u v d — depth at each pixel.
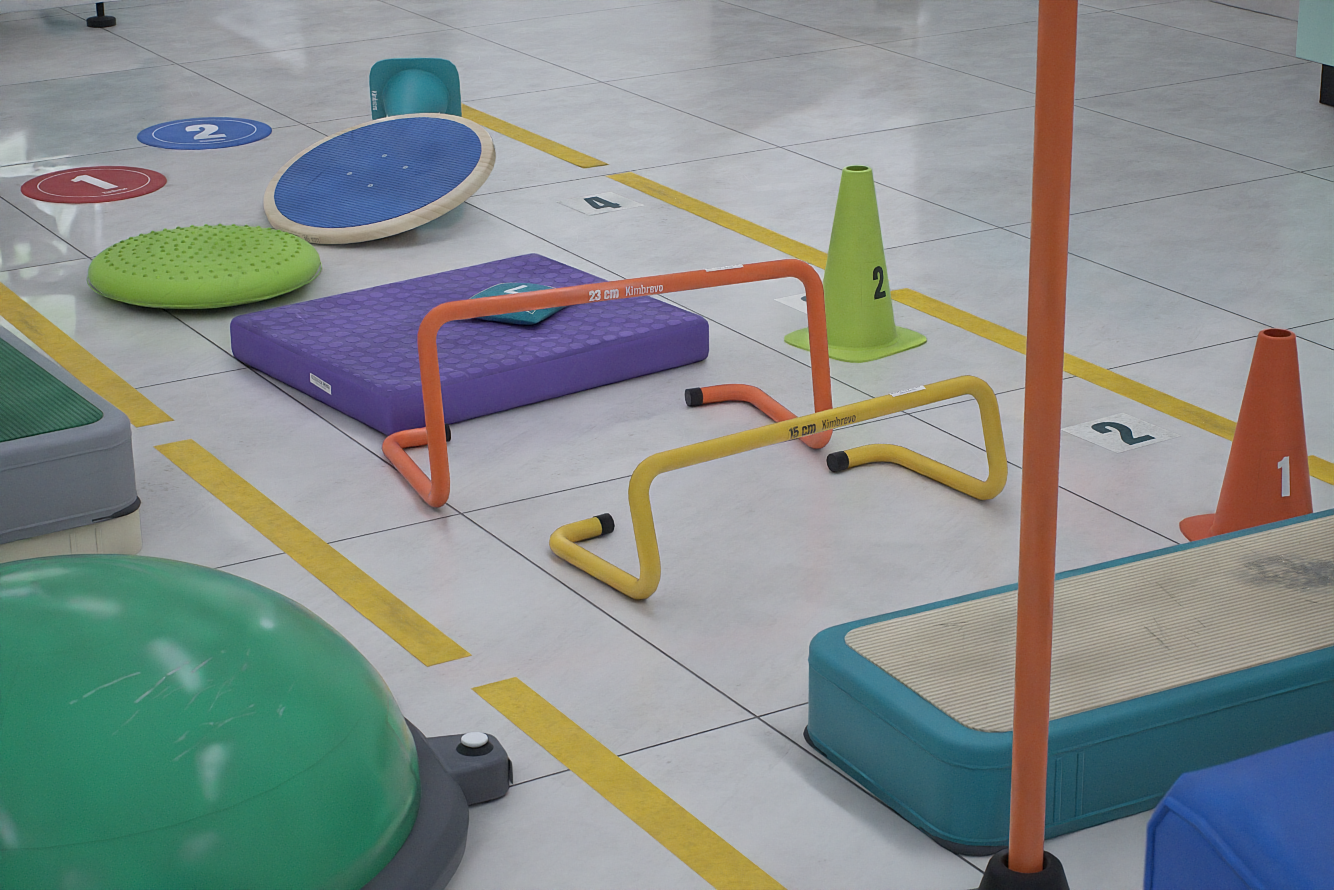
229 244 3.735
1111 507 2.930
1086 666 2.310
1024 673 1.934
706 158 4.411
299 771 2.038
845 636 2.376
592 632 2.634
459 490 3.002
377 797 2.097
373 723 2.141
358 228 3.924
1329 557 2.532
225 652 2.089
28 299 3.709
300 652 2.140
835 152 4.439
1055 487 1.886
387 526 2.903
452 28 5.446
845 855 2.208
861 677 2.300
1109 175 4.276
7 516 2.725
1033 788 1.964
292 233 3.969
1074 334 3.507
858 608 2.681
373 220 3.932
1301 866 0.815
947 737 2.191
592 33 5.382
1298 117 4.633
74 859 1.933
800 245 3.915
